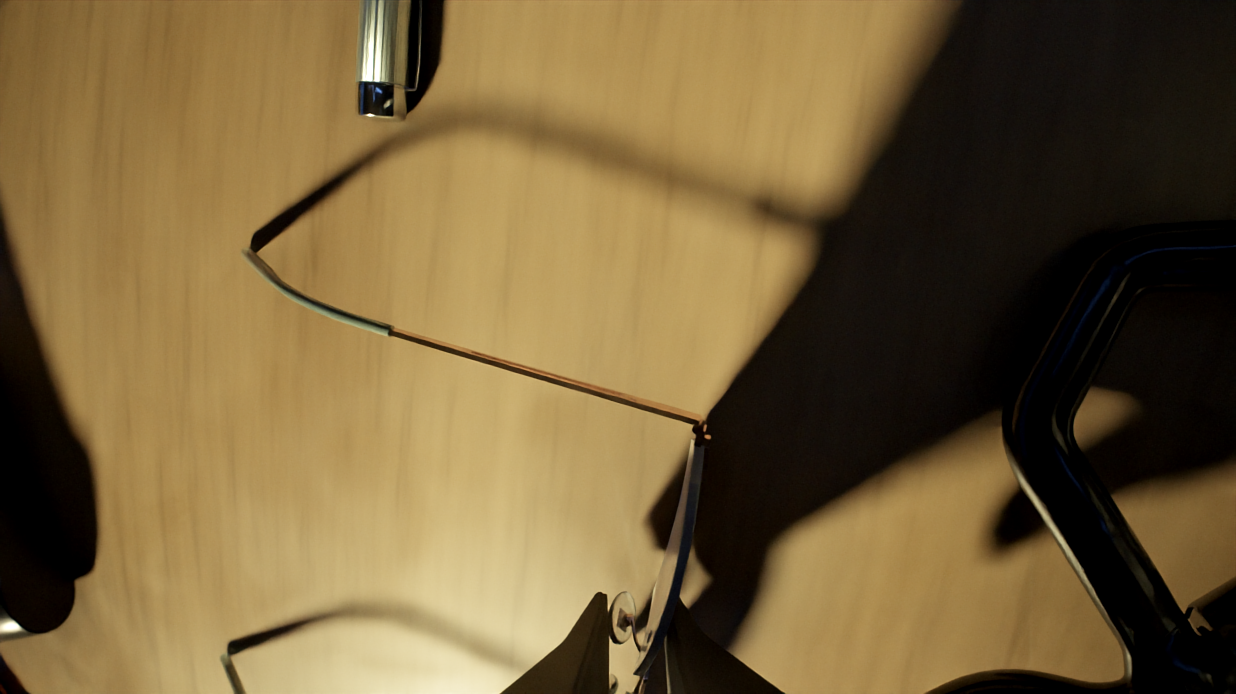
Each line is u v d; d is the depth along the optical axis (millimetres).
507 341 162
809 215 145
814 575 159
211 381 180
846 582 158
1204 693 107
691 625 135
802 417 153
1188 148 129
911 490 151
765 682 110
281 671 194
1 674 237
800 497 156
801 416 153
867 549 155
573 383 133
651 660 135
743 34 140
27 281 188
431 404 168
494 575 174
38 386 195
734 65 142
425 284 163
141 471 191
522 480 167
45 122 177
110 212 177
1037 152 135
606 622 151
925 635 157
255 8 158
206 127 166
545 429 164
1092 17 128
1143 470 141
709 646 125
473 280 160
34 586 189
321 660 190
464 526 173
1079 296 126
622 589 168
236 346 176
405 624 182
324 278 167
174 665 204
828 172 142
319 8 155
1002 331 142
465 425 168
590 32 146
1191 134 128
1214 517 140
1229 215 130
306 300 141
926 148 138
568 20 146
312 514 181
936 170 139
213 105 165
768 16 139
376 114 146
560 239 155
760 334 151
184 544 193
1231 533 140
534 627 175
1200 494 140
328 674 191
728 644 166
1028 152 135
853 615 159
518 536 170
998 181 137
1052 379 126
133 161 172
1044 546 148
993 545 150
